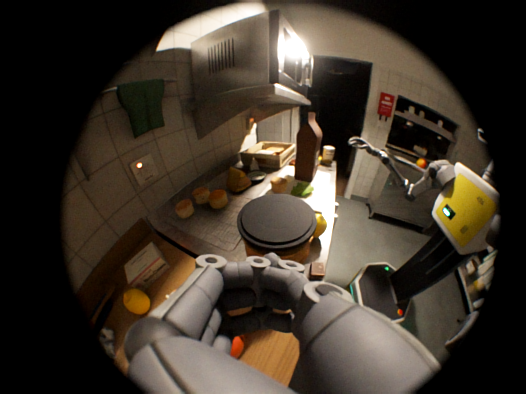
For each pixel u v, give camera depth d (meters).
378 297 0.778
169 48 0.177
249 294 0.077
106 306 0.172
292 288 0.062
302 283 0.062
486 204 0.148
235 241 0.394
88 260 0.175
